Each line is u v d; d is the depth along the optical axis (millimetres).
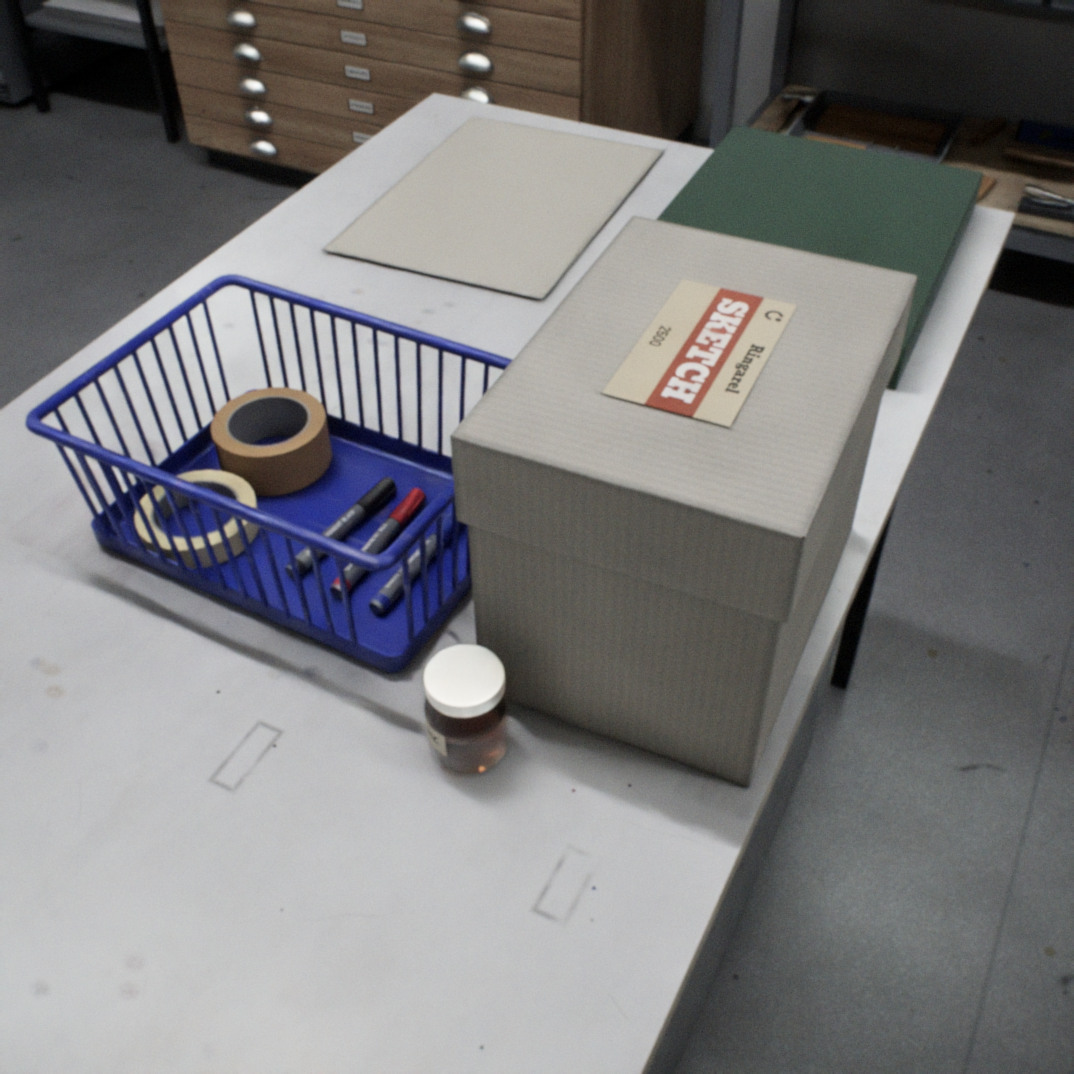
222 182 3547
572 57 2800
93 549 1077
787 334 849
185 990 770
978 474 2521
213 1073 730
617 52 2975
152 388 1257
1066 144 3096
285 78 3231
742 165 1499
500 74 2918
